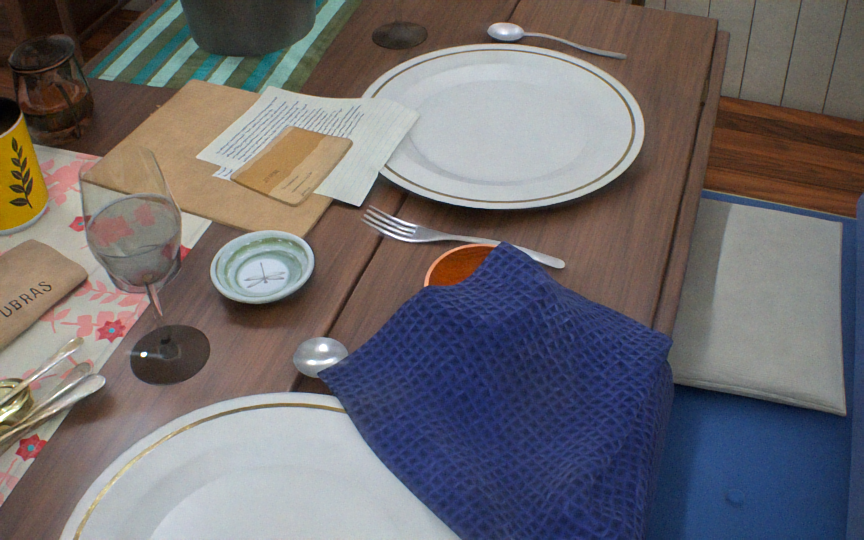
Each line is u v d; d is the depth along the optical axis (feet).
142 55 4.087
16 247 3.129
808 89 7.828
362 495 2.378
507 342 2.551
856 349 3.885
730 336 3.782
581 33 4.088
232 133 3.581
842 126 7.776
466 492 2.303
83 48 9.213
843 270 4.393
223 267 2.976
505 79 3.790
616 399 2.532
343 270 3.020
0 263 3.055
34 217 3.204
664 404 2.636
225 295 2.852
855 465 3.422
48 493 2.415
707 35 4.062
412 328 2.631
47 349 2.800
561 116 3.589
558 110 3.619
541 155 3.409
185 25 4.270
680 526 3.423
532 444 2.488
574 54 3.957
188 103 3.753
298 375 2.704
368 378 2.605
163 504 2.354
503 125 3.554
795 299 3.871
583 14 4.216
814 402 3.631
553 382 2.574
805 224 4.299
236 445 2.468
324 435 2.480
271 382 2.686
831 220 4.666
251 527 2.314
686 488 3.546
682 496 3.520
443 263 2.776
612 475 2.402
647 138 3.500
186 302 2.937
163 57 4.063
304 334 2.820
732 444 3.686
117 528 2.276
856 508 3.256
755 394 3.706
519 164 3.373
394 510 2.335
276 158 3.424
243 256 3.031
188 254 3.103
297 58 4.001
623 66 3.879
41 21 8.498
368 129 3.425
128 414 2.611
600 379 2.596
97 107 3.796
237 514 2.343
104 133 3.652
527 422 2.530
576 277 2.964
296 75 3.898
